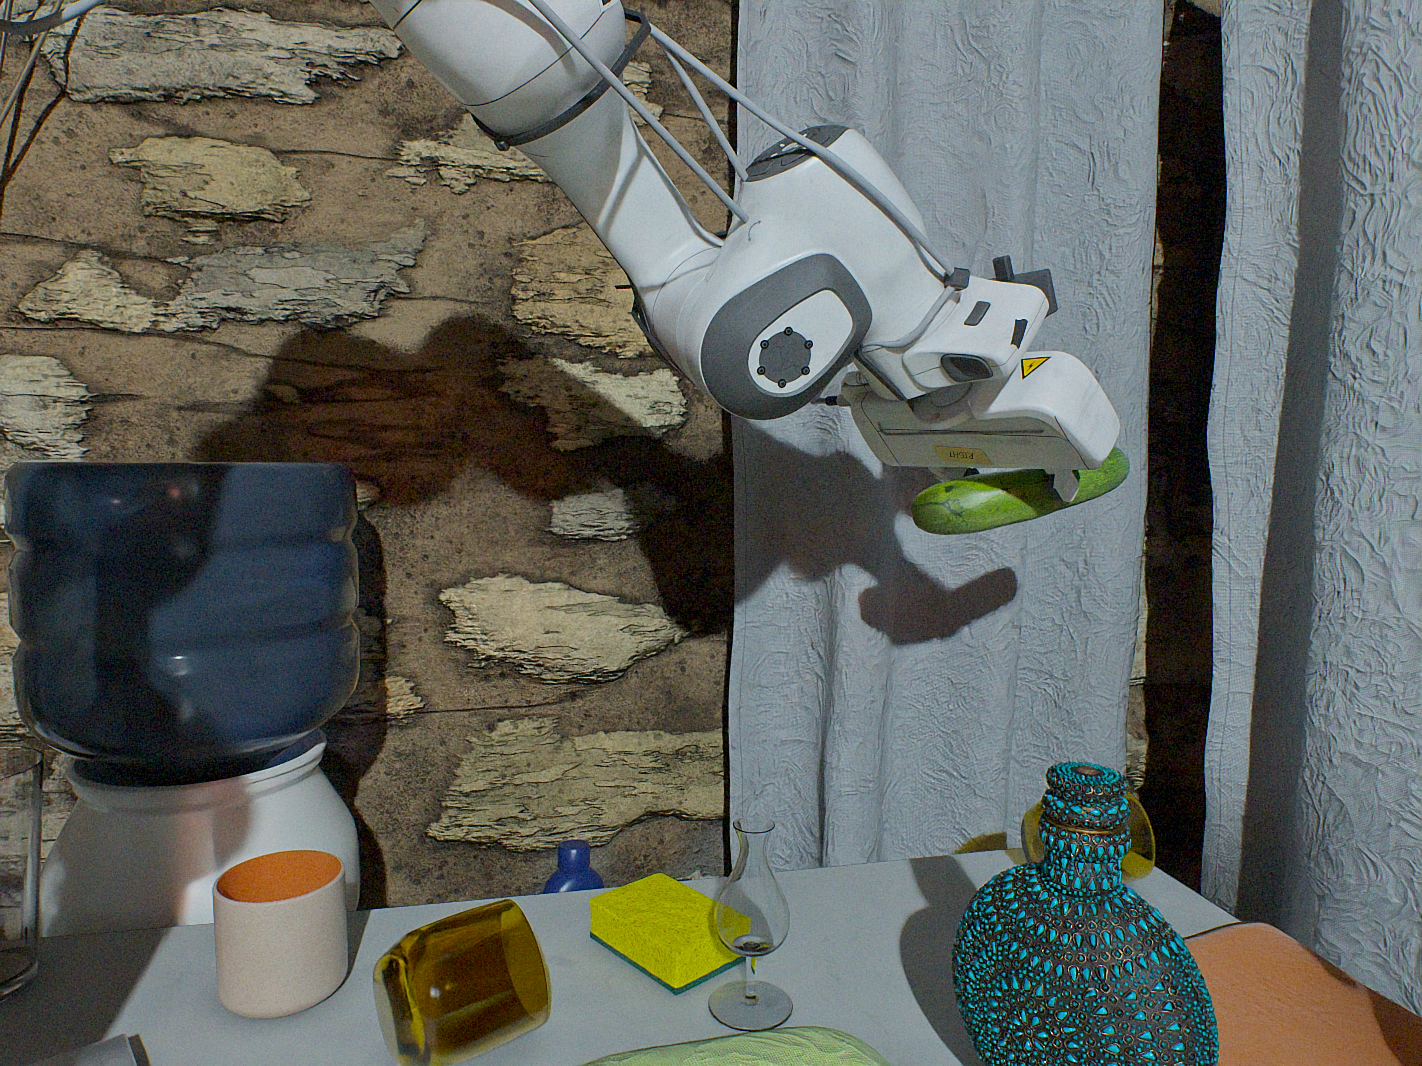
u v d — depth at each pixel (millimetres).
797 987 621
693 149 1068
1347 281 846
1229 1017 582
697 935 629
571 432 1051
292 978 573
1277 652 993
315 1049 549
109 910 703
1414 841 808
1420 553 802
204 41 926
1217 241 1247
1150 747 1259
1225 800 1037
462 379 1037
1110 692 1100
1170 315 1231
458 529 1040
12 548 949
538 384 1044
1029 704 1138
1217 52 1189
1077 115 1054
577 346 1060
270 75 945
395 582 1040
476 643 1055
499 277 1040
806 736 1061
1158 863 1280
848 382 715
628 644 1087
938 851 1064
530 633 1059
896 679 1062
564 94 477
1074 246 1070
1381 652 825
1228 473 1009
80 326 936
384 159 1004
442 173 1005
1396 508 816
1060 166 1071
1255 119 971
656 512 1075
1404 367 805
